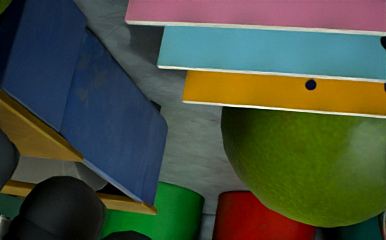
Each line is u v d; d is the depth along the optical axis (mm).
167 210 518
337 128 176
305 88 165
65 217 104
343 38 144
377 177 181
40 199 105
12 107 203
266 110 185
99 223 110
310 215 194
